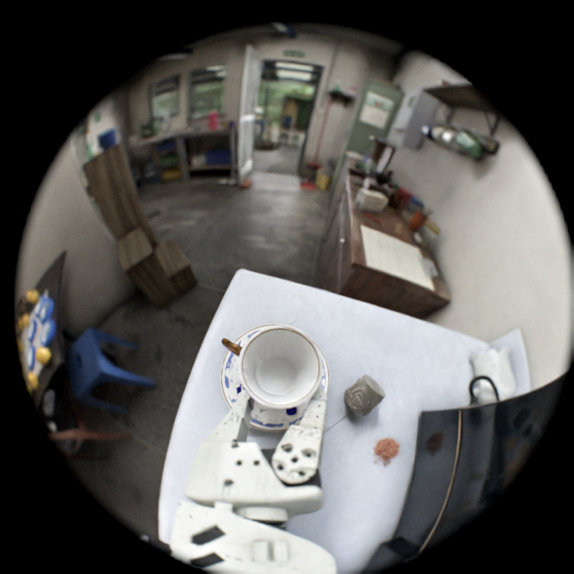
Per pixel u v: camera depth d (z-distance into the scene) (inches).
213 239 59.37
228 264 54.34
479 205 13.47
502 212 9.70
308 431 2.93
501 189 8.87
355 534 3.27
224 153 74.60
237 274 10.05
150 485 17.58
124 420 24.60
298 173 105.47
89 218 18.26
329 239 47.98
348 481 5.17
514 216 7.93
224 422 3.63
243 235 62.73
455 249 18.88
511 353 7.88
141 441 23.57
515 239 8.40
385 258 19.41
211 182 85.61
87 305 27.60
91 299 28.29
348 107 60.48
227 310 8.61
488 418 3.11
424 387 8.04
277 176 100.32
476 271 14.75
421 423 6.52
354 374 7.99
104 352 26.82
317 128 75.11
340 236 32.48
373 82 28.38
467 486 1.99
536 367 4.62
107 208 22.25
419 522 2.36
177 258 40.93
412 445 6.20
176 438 5.08
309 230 70.86
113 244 27.88
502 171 7.57
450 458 3.75
